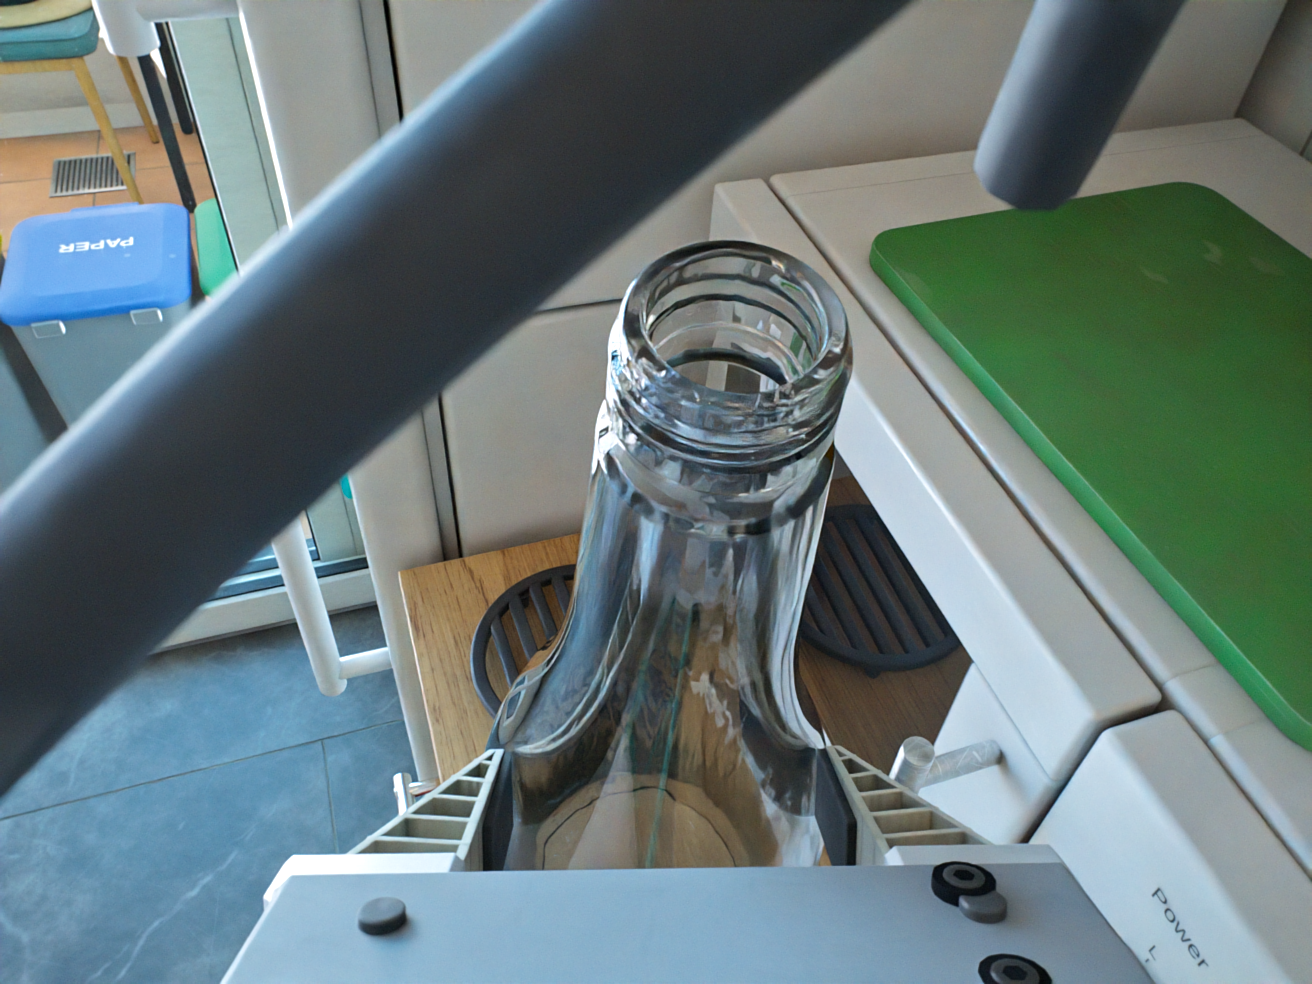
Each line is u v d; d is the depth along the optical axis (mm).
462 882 140
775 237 516
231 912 1411
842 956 124
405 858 159
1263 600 348
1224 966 291
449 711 621
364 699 1656
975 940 128
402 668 797
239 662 1692
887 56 562
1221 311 469
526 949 126
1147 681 338
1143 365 437
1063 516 386
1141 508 376
